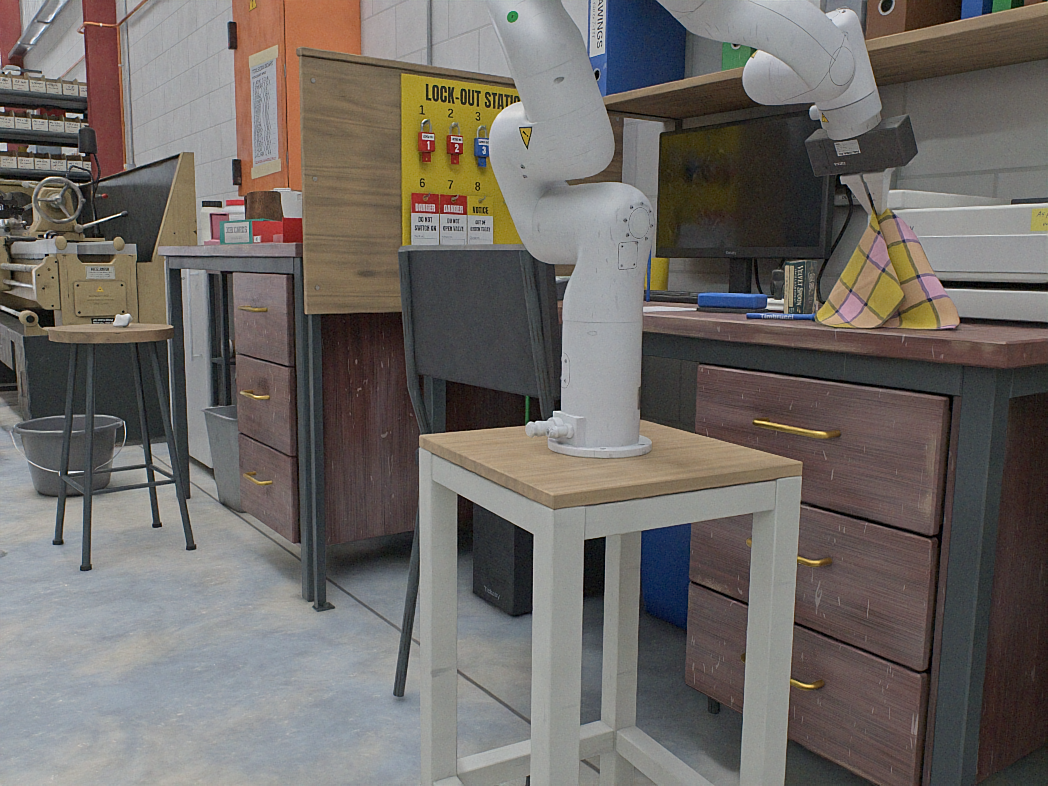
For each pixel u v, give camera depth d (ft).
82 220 20.596
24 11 36.752
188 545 8.546
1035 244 4.133
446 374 5.129
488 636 6.661
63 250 12.566
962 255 4.413
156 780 4.786
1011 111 5.541
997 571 3.985
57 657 6.239
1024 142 5.493
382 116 6.910
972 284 5.129
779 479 3.381
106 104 23.925
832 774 4.908
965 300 4.409
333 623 6.869
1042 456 4.089
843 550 4.079
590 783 4.800
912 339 3.713
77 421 11.097
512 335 4.570
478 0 10.123
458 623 6.894
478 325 4.786
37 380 12.430
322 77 6.607
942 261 4.497
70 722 5.372
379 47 12.097
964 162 5.801
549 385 4.413
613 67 7.099
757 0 3.364
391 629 6.769
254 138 12.921
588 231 3.373
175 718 5.431
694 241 7.138
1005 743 4.233
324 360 7.242
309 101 6.575
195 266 9.113
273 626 6.802
